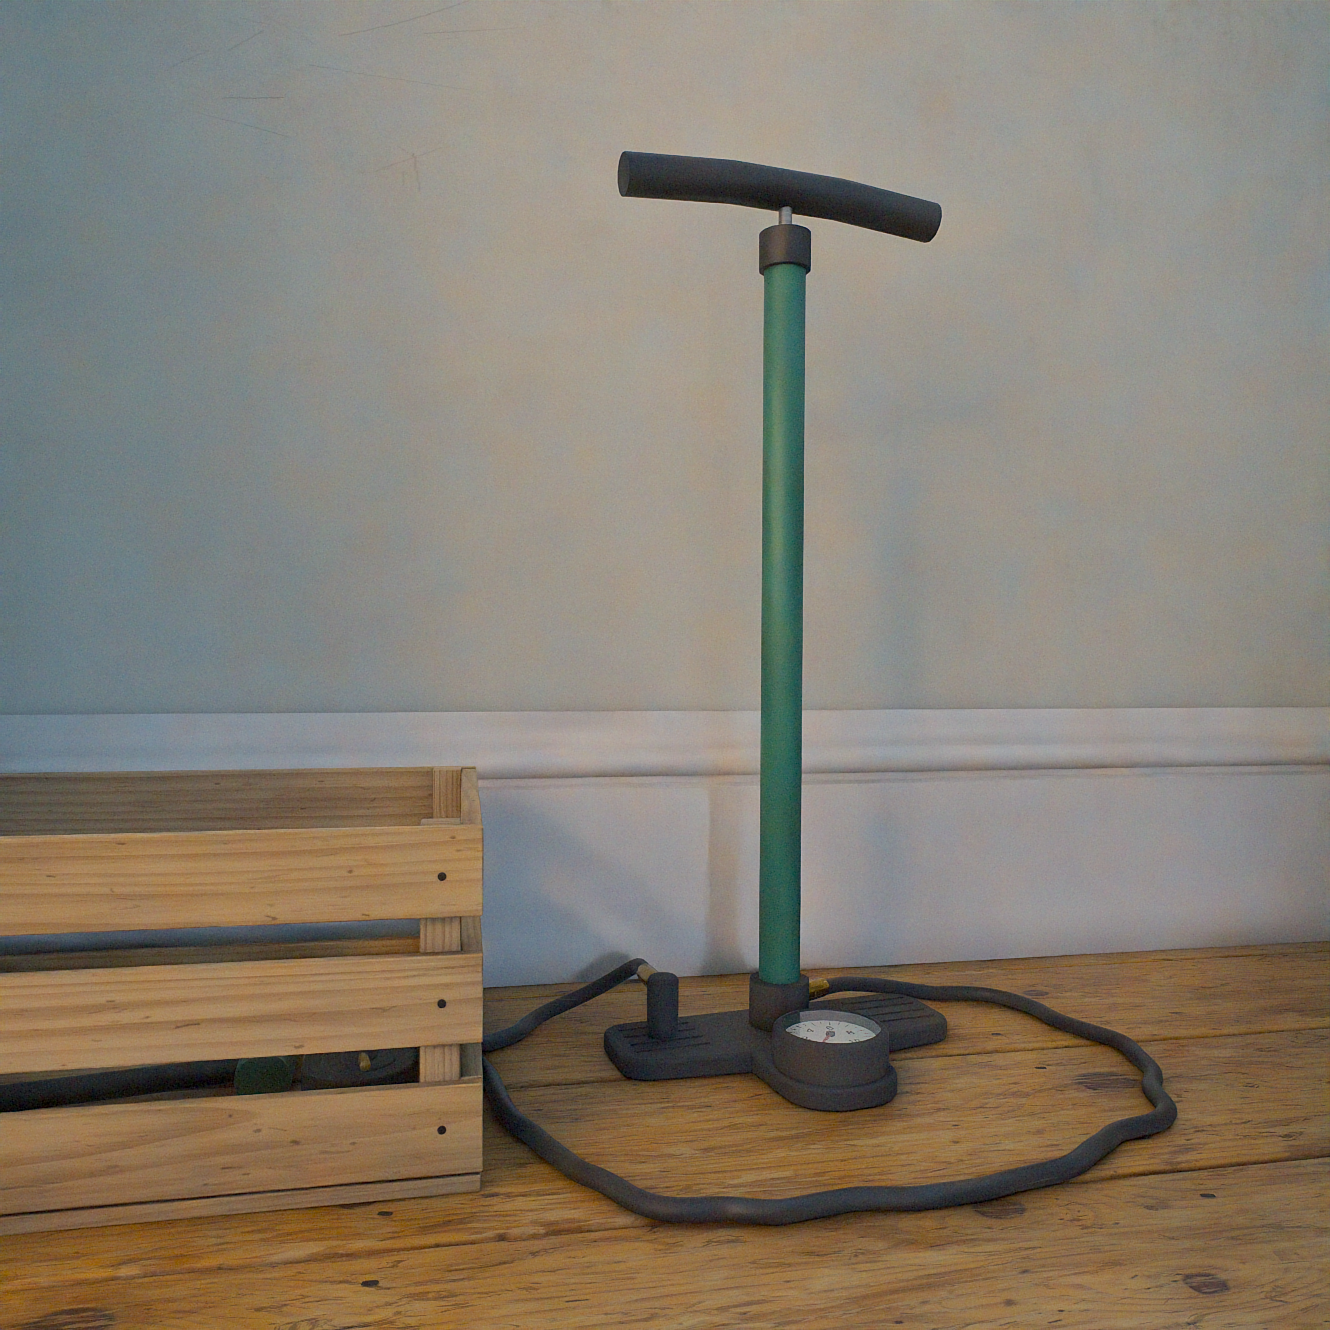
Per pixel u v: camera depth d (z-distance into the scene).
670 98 0.882
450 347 0.852
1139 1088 0.657
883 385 0.924
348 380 0.837
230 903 0.498
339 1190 0.513
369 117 0.836
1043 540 0.957
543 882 0.851
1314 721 1.003
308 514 0.834
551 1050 0.714
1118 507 0.971
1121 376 0.968
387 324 0.842
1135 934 0.956
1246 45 0.986
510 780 0.848
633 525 0.884
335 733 0.828
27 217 0.790
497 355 0.859
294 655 0.834
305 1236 0.486
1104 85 0.959
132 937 0.792
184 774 0.747
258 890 0.500
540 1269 0.461
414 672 0.852
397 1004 0.513
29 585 0.796
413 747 0.837
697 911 0.876
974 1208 0.514
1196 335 0.982
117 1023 0.489
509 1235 0.491
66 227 0.796
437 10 0.844
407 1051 0.582
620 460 0.881
